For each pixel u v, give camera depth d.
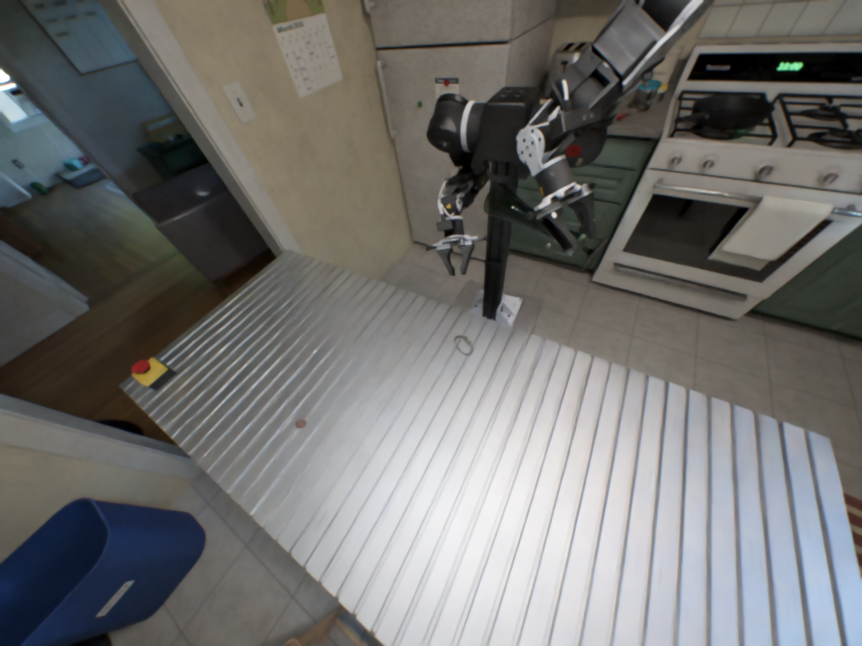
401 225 2.104
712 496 0.538
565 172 0.473
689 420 0.625
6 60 1.619
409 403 0.724
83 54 1.839
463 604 0.486
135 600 0.971
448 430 0.683
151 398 0.822
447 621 0.476
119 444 1.028
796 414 1.244
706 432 0.617
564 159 0.473
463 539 0.542
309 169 1.314
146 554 0.958
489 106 0.575
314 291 1.031
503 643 0.453
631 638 0.441
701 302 1.537
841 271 1.183
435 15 1.161
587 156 0.574
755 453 0.573
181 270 2.481
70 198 3.893
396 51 1.337
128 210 3.407
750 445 0.582
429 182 1.791
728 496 0.535
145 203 1.865
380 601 0.500
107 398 1.719
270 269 1.144
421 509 0.580
